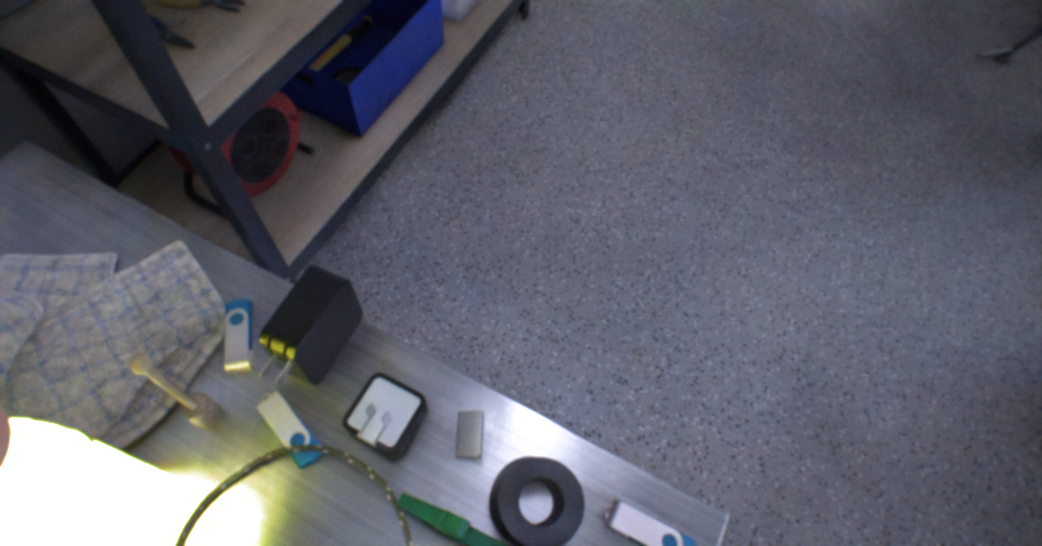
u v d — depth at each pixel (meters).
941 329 1.401
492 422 0.448
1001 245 1.533
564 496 0.405
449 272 1.428
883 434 1.268
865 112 1.757
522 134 1.662
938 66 1.881
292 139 1.340
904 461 1.240
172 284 0.491
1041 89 1.843
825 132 1.707
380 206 1.518
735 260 1.477
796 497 1.197
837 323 1.399
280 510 0.412
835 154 1.667
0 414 0.265
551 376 1.305
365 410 0.406
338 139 1.469
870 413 1.291
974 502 1.201
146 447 0.429
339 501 0.416
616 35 1.884
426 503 0.402
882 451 1.249
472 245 1.470
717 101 1.753
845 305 1.424
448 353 1.323
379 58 1.391
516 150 1.631
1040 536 1.177
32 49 0.985
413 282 1.411
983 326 1.409
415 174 1.575
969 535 1.169
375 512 0.414
